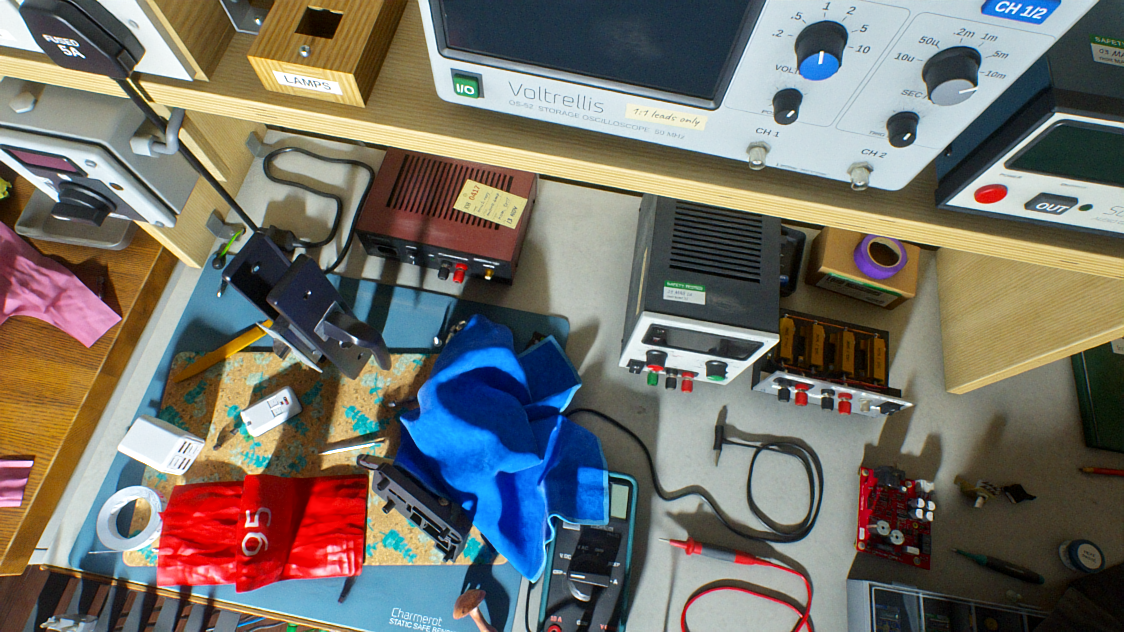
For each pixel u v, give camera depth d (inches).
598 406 27.11
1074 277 21.97
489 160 15.85
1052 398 28.16
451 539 23.00
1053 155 12.34
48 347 27.13
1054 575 25.09
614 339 28.41
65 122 16.39
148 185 18.14
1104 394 27.78
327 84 14.95
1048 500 26.30
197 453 25.22
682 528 25.21
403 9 16.88
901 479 25.07
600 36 12.32
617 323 28.73
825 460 26.58
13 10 14.12
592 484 24.22
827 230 29.13
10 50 15.79
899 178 14.00
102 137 16.26
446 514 22.95
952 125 12.24
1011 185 13.42
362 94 15.22
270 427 25.60
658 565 24.61
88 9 13.11
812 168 14.32
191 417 25.97
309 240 29.79
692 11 11.32
